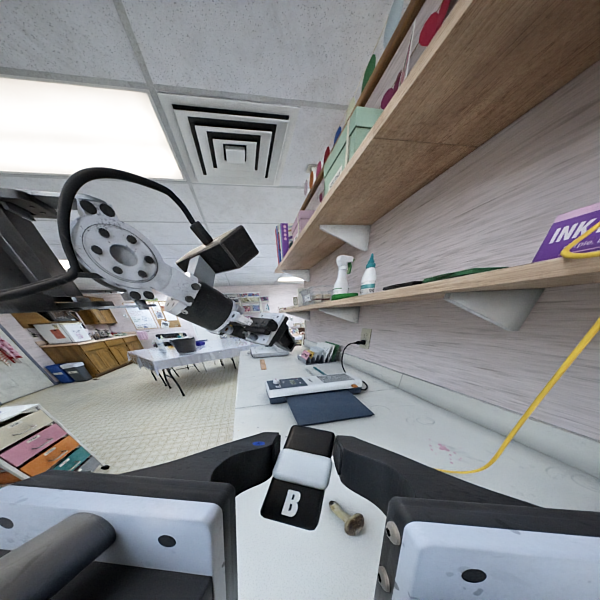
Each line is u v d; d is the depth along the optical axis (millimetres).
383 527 280
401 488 57
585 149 293
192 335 5952
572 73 281
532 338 389
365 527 281
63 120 841
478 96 305
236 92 771
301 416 571
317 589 221
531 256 368
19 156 1002
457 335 526
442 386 595
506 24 228
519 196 367
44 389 3443
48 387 3545
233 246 159
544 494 314
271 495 77
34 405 1064
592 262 172
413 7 454
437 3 424
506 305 362
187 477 53
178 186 1290
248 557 254
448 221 491
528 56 259
